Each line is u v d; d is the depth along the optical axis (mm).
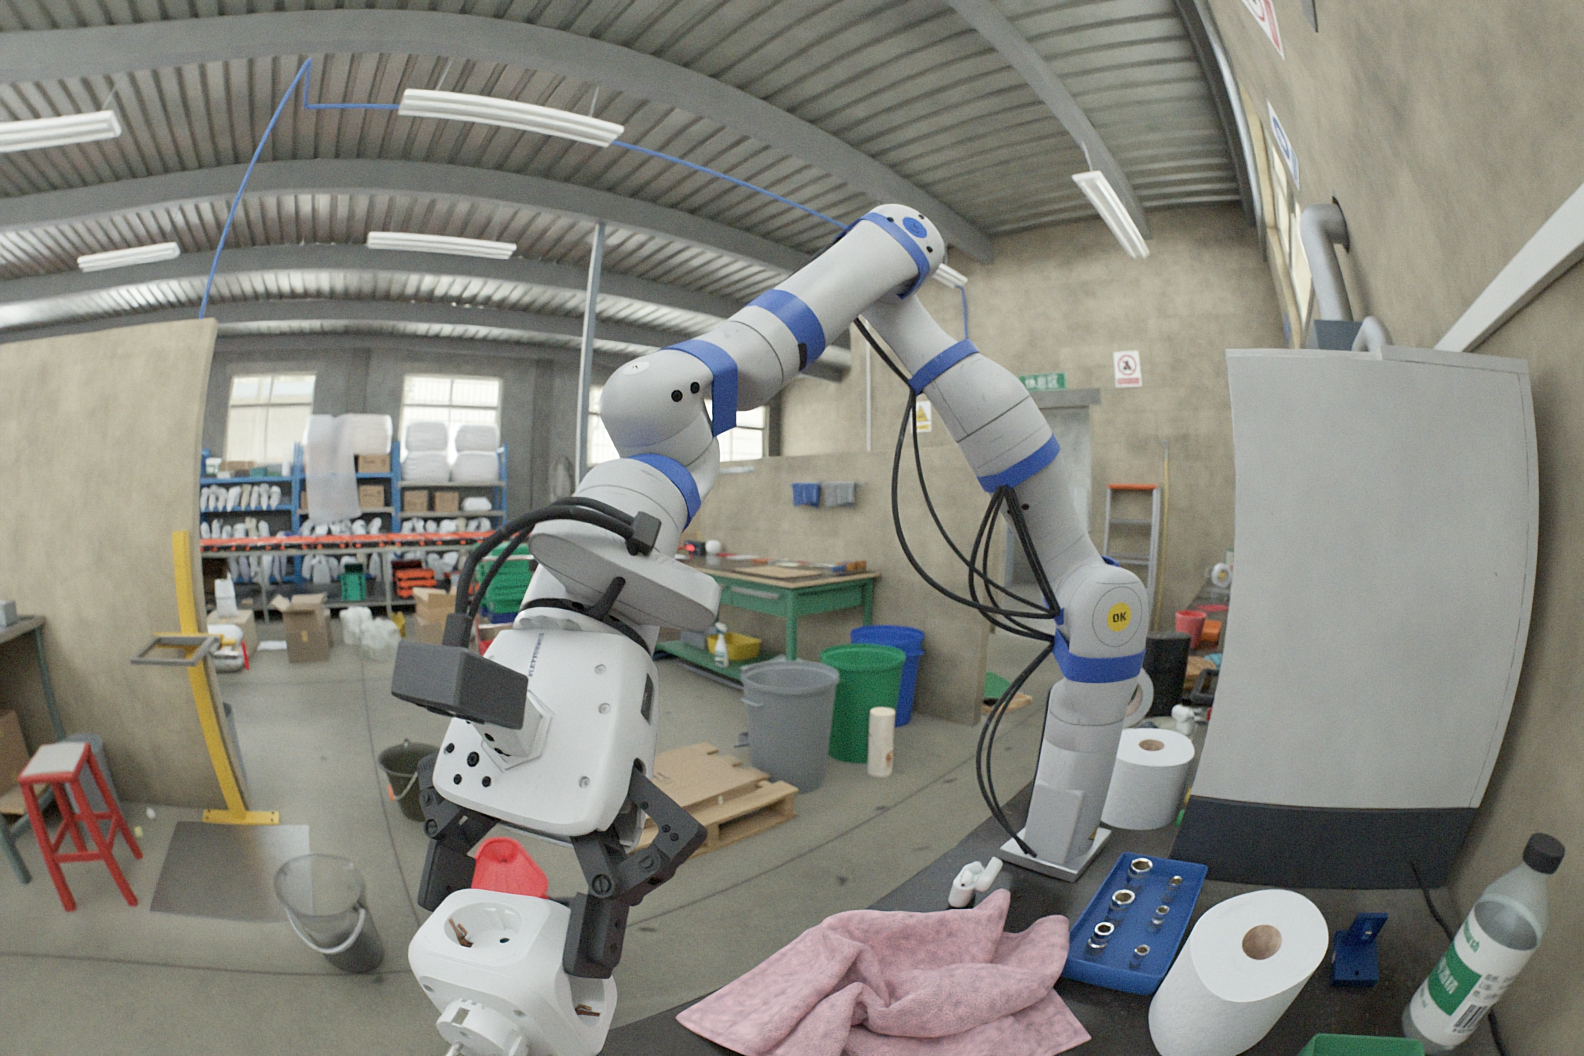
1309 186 856
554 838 232
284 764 1611
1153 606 3953
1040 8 1687
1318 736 316
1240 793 379
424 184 3028
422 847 1446
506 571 4276
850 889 1541
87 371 551
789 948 418
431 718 2631
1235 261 3099
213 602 3335
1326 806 285
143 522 891
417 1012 672
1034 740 2634
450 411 8098
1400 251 361
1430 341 339
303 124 1803
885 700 2520
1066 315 4439
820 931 404
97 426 646
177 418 1001
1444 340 267
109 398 685
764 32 2231
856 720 2511
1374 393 272
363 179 2649
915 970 341
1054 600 528
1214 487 3530
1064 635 551
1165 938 319
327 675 2901
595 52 2145
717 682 3784
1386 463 268
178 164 1174
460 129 2713
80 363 507
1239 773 386
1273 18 372
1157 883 414
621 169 3767
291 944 647
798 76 2717
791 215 4765
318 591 4766
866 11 2024
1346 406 304
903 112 3013
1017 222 4464
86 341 513
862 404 6251
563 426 9418
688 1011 321
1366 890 192
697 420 380
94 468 652
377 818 1524
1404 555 250
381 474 6722
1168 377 3778
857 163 3562
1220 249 3187
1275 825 333
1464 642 166
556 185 3794
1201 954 206
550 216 4421
